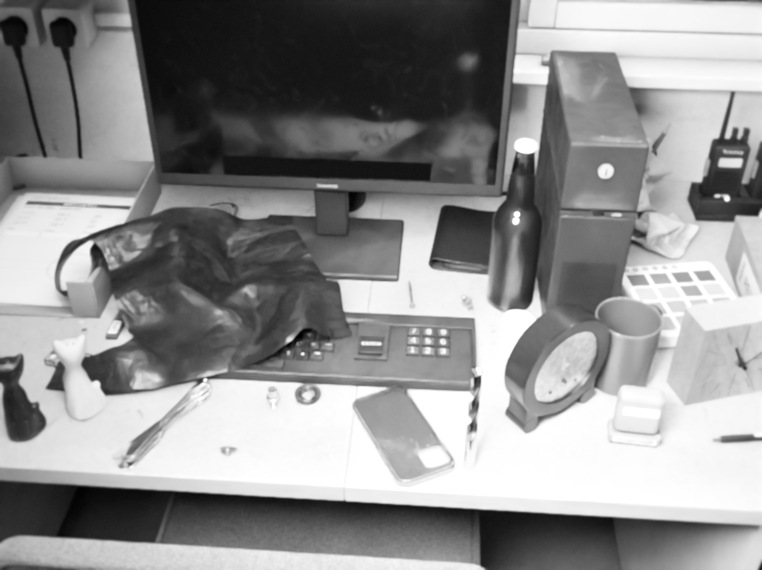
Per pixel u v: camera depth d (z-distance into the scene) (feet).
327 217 4.548
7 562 2.467
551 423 3.596
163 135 4.220
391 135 4.134
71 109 5.249
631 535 5.506
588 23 4.738
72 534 6.115
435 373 3.763
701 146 5.095
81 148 5.094
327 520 4.317
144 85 4.077
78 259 4.477
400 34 3.848
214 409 3.657
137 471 3.391
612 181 3.572
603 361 3.580
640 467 3.410
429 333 3.956
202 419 3.612
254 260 4.428
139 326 3.982
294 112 4.101
